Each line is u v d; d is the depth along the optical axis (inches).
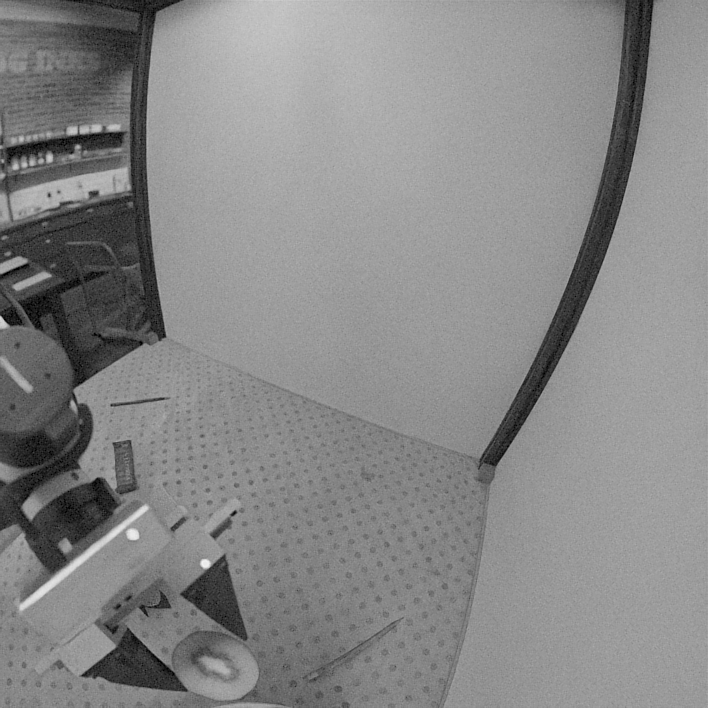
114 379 26.79
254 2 13.79
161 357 30.68
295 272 23.06
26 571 10.71
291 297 24.25
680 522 4.31
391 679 10.74
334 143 17.52
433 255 18.57
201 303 28.75
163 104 20.16
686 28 3.97
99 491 6.35
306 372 27.27
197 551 6.43
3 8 35.95
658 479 5.85
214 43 16.23
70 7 55.92
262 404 27.18
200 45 16.58
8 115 64.80
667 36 5.18
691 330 6.01
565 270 15.58
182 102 19.54
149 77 19.23
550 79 11.03
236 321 27.88
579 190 13.28
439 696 9.75
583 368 13.41
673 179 7.09
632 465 7.34
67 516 5.22
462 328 19.95
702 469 4.27
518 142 13.55
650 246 8.92
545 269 16.09
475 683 8.60
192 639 5.88
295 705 9.24
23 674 5.84
